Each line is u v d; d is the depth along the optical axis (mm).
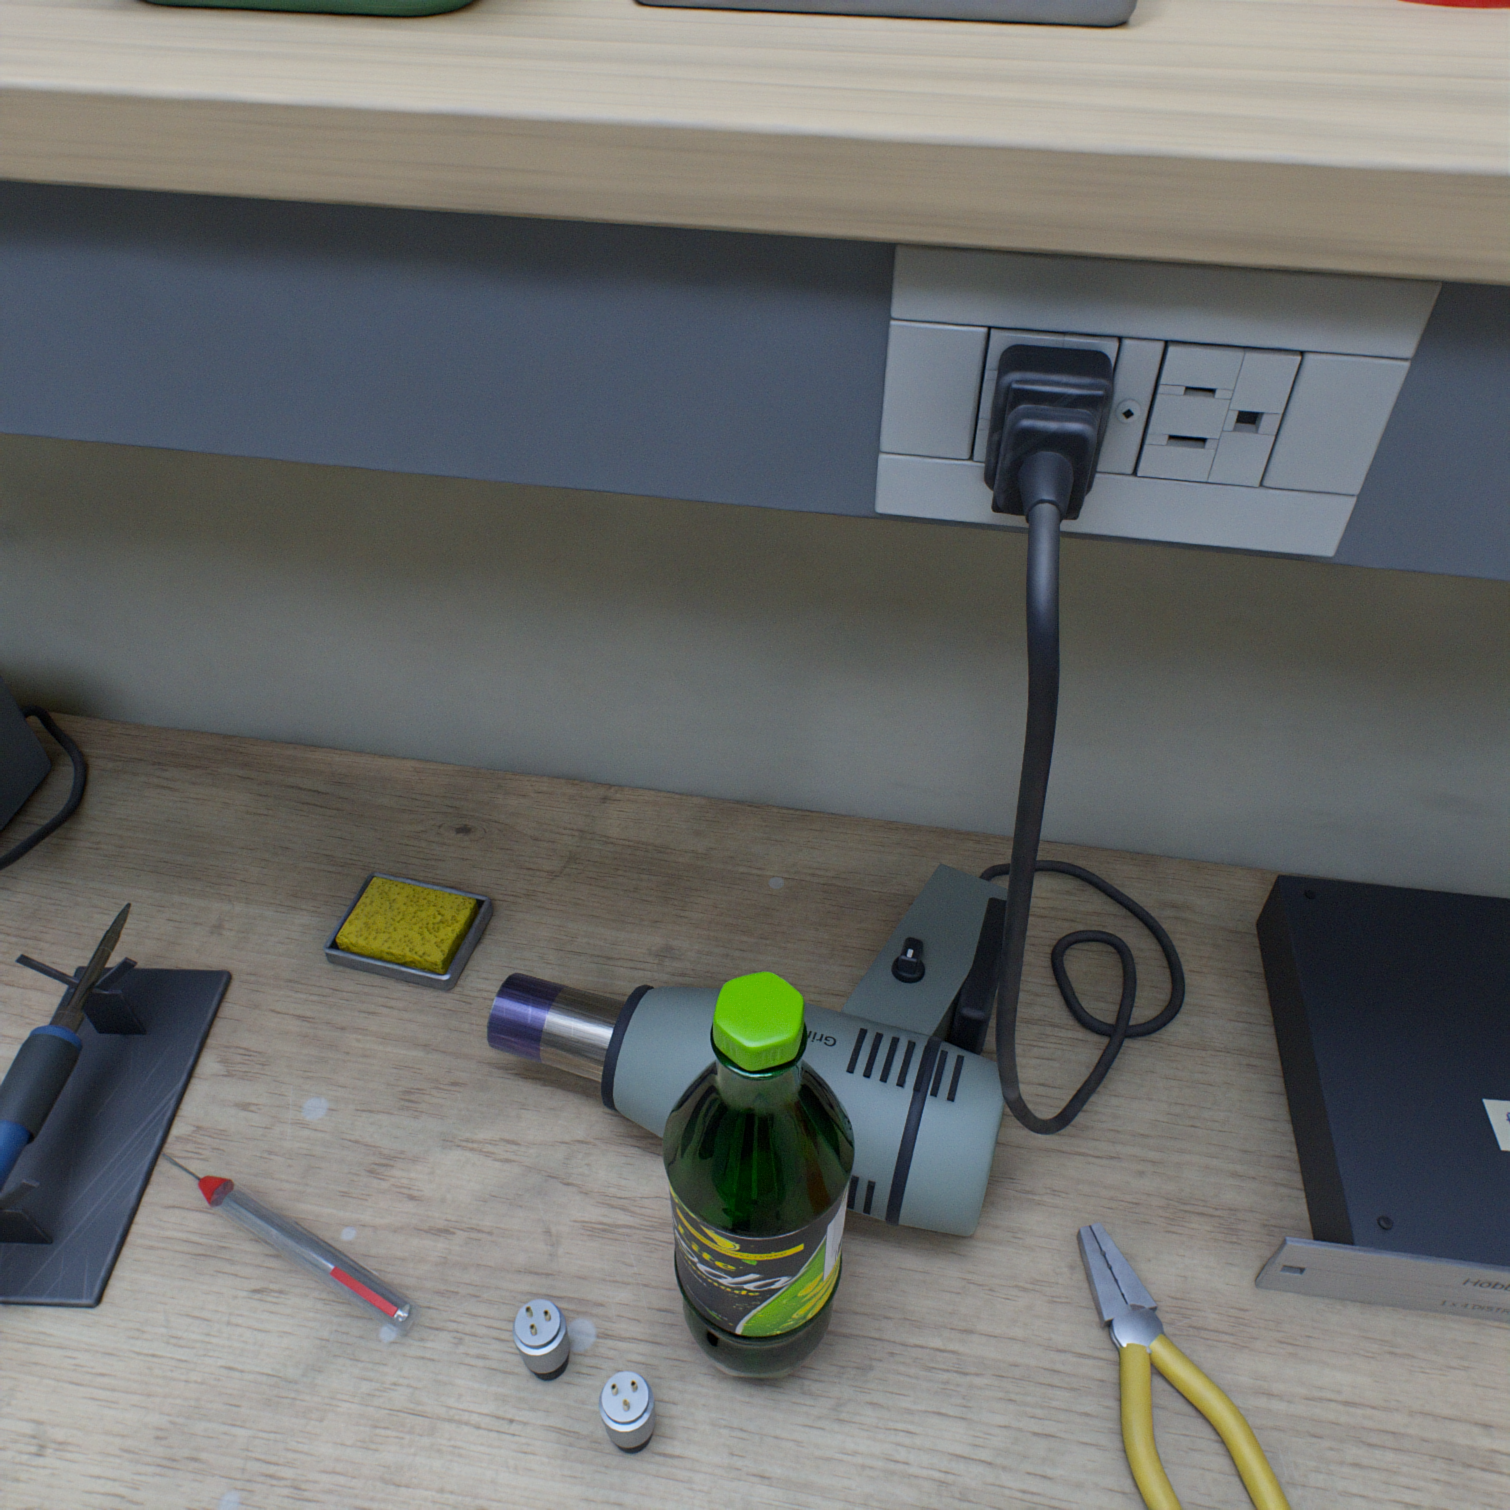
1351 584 582
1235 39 279
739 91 253
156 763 753
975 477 307
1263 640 612
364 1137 577
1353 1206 508
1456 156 226
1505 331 266
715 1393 497
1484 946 602
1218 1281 528
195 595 722
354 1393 497
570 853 701
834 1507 468
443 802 729
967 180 240
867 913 670
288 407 335
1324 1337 512
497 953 651
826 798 747
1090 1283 524
